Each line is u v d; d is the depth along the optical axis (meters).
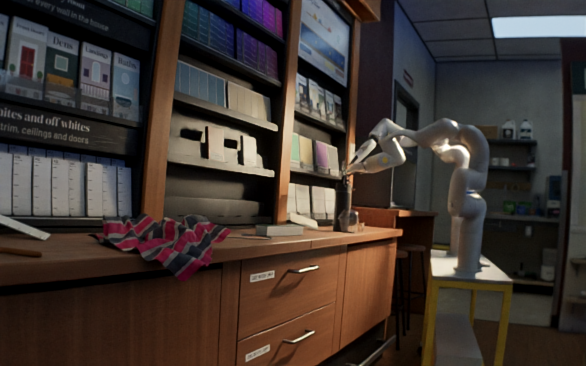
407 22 4.612
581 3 3.613
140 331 0.871
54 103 0.999
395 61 4.216
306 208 2.299
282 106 1.960
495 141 5.310
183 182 1.557
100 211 1.158
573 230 3.140
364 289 2.092
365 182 2.730
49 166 1.028
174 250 0.843
